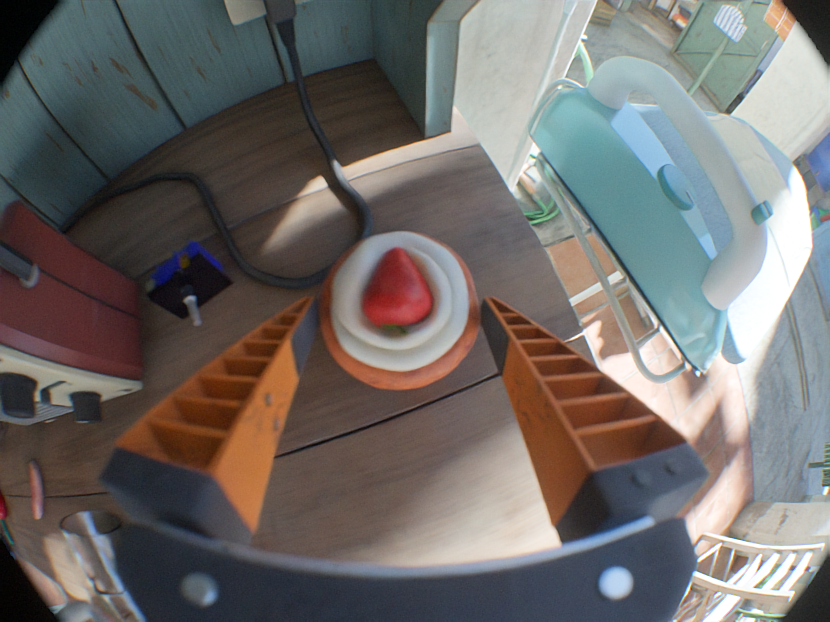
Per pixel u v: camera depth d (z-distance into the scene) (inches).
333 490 6.72
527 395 3.88
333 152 8.60
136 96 6.52
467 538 6.51
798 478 34.35
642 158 7.92
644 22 87.28
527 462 7.04
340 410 7.22
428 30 5.83
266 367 3.67
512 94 15.66
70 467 5.78
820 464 27.27
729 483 36.95
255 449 3.01
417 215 8.56
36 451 5.46
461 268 6.09
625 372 42.56
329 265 7.86
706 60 61.15
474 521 6.63
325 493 6.69
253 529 2.57
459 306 5.41
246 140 9.21
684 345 8.83
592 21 73.53
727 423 40.31
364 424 7.16
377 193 8.70
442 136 9.36
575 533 2.30
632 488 2.05
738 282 6.05
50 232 3.45
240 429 2.73
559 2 9.37
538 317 7.96
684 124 5.88
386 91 9.90
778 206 11.63
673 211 7.57
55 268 3.67
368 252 5.38
